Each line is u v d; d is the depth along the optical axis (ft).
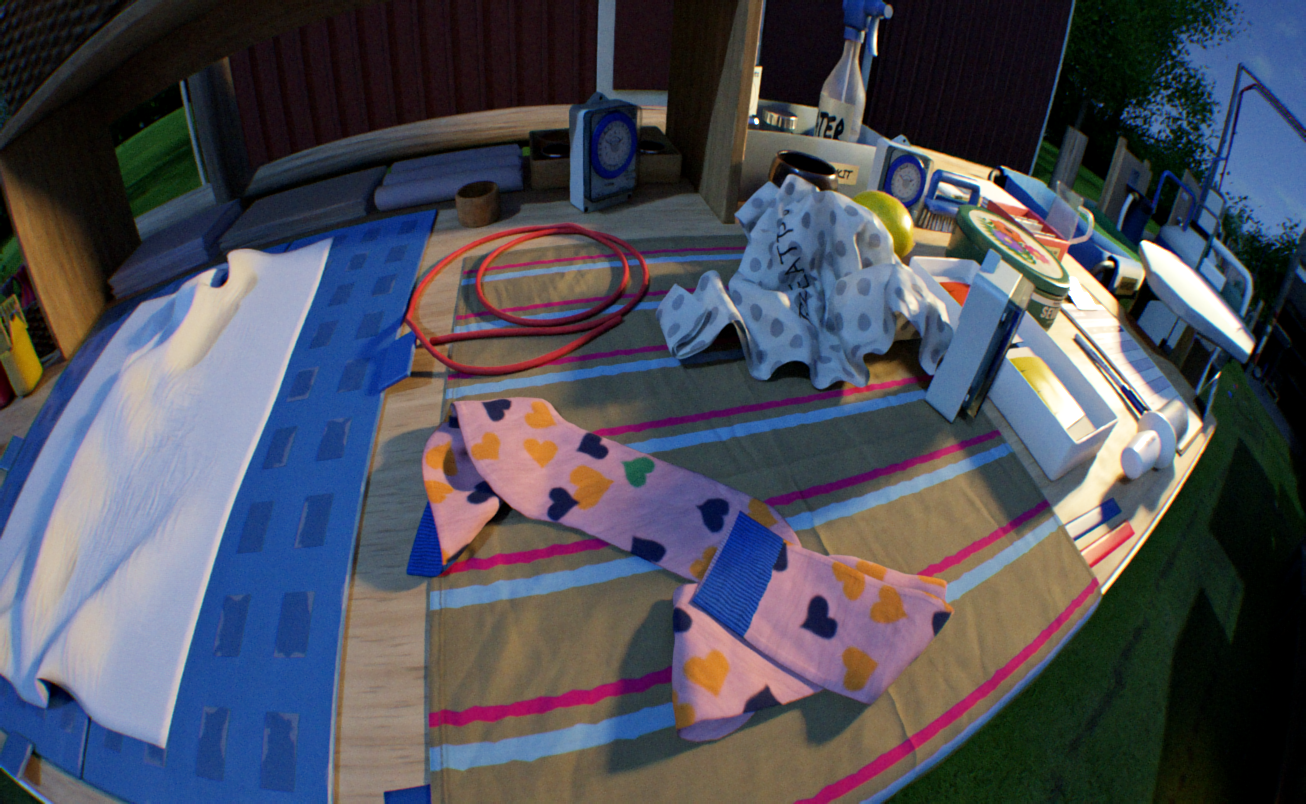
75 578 0.458
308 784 0.451
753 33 1.339
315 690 0.546
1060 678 2.824
